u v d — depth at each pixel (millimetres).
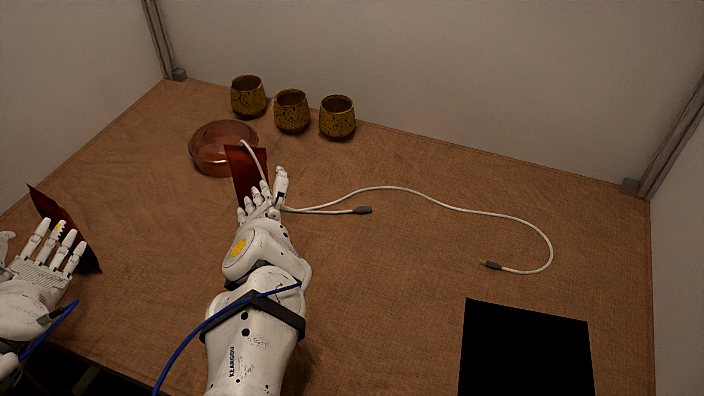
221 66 1305
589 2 879
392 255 963
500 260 957
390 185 1096
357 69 1155
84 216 1022
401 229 1008
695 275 762
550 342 839
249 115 1234
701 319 705
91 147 1171
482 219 1030
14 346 519
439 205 1056
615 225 1023
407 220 1025
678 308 788
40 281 668
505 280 925
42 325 550
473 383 788
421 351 825
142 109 1277
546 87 1015
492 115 1106
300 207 1047
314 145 1186
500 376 797
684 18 841
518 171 1132
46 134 1070
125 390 1570
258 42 1208
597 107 1004
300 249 970
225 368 503
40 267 704
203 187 1084
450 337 844
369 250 970
